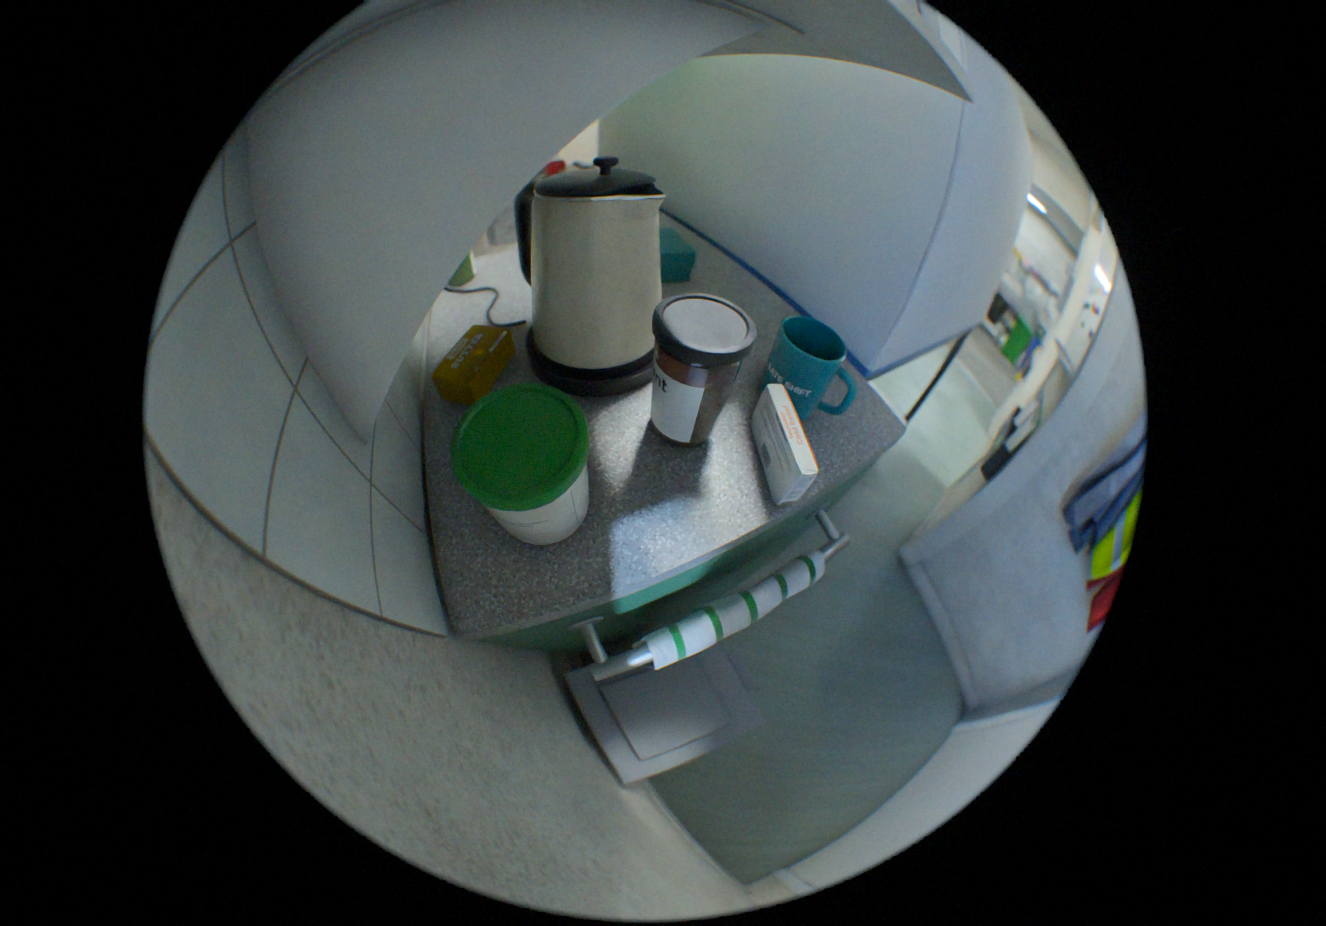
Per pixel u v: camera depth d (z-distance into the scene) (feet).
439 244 0.446
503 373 1.322
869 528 4.005
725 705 1.539
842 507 4.226
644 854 0.502
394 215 0.362
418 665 0.493
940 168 0.709
